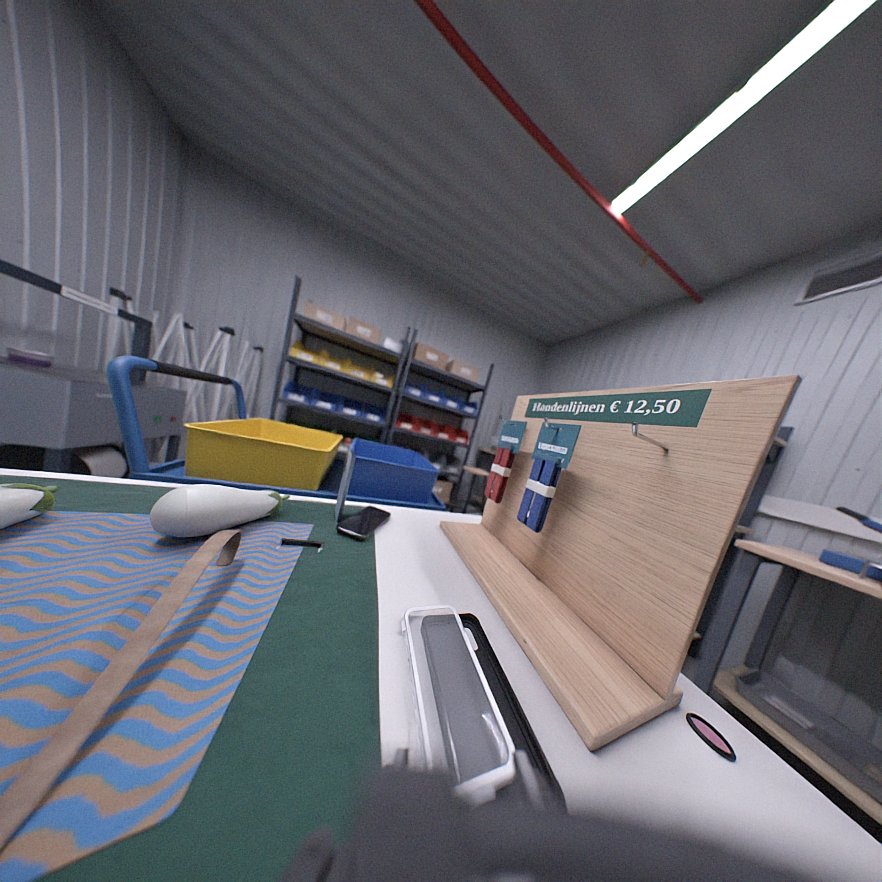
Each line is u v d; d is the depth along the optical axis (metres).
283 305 2.122
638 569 0.290
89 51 1.288
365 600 0.288
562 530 0.394
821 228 1.317
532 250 1.829
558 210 1.498
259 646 0.211
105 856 0.121
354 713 0.182
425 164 1.449
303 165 1.681
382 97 1.222
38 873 0.116
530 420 0.521
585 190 1.276
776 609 1.183
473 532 0.545
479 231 1.789
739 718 1.099
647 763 0.208
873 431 1.139
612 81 0.998
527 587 0.382
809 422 1.275
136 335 1.297
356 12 1.020
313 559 0.337
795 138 1.051
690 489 0.263
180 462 0.602
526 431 0.526
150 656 0.188
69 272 1.315
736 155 1.117
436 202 1.659
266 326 2.107
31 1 1.138
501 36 0.968
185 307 1.915
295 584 0.286
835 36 0.863
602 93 1.030
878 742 1.033
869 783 0.824
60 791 0.133
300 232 2.078
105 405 1.029
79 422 0.959
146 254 1.637
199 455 0.551
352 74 1.181
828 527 1.158
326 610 0.262
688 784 0.204
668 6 0.852
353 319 2.036
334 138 1.460
